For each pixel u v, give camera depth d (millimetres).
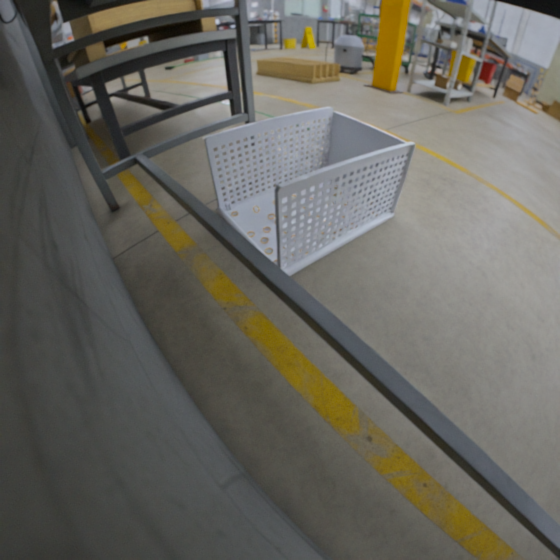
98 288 307
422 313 528
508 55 1913
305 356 485
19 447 50
